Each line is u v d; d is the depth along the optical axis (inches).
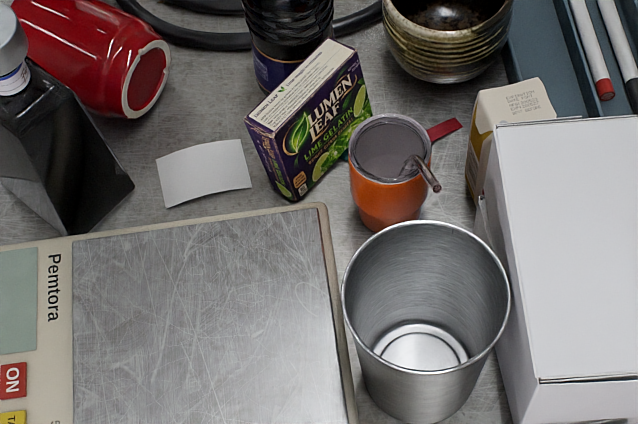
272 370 23.41
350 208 27.28
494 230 22.75
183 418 22.99
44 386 23.92
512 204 20.72
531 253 20.15
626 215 20.36
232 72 29.75
